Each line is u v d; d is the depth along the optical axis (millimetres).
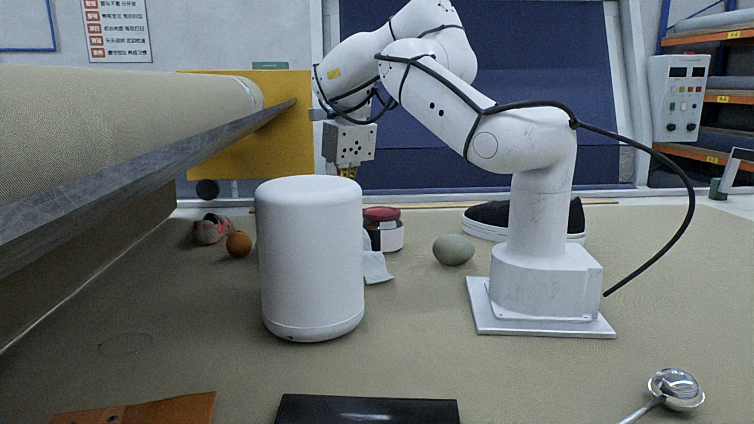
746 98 3421
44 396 520
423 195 1355
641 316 688
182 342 627
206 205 1306
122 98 426
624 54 2699
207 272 856
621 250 954
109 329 661
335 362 580
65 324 675
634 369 562
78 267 746
